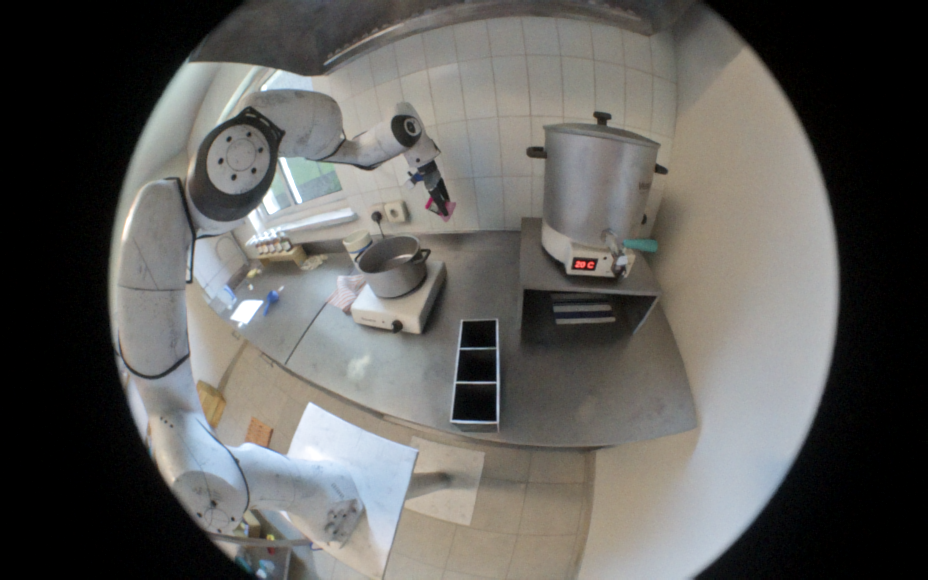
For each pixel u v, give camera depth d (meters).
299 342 0.611
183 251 0.074
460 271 0.783
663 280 0.566
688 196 0.394
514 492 0.799
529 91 0.444
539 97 0.450
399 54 0.390
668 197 0.499
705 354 0.323
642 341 0.469
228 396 1.143
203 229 0.103
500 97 0.474
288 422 1.092
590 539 0.435
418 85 0.471
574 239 0.410
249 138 0.086
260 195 0.123
